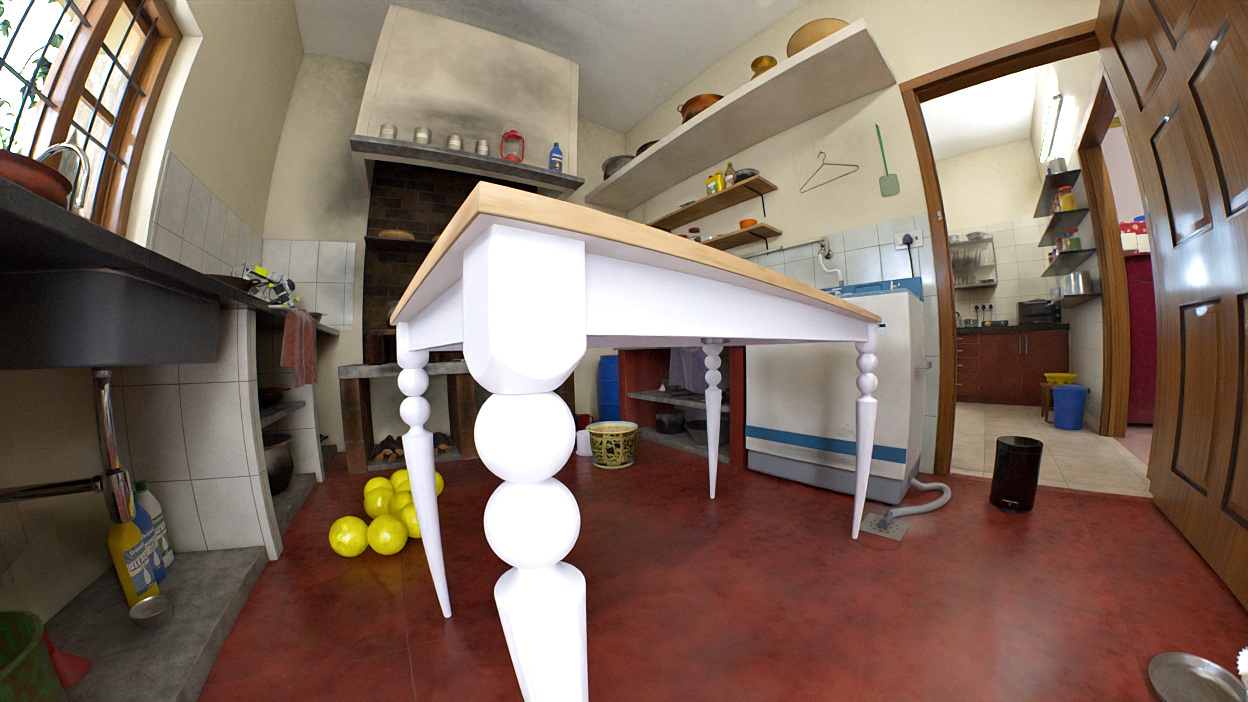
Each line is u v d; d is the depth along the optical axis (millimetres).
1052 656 325
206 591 471
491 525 198
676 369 2032
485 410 202
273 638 471
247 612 513
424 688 468
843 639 570
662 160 2406
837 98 1554
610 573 915
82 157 249
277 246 1698
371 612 647
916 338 1165
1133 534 488
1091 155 1169
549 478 229
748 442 1697
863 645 538
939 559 752
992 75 1003
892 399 1129
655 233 245
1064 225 1589
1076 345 1834
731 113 1812
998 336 2601
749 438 1692
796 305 509
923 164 1311
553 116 2237
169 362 420
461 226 183
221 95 871
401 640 580
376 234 2105
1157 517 485
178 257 817
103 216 483
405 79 1616
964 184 3056
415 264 2284
